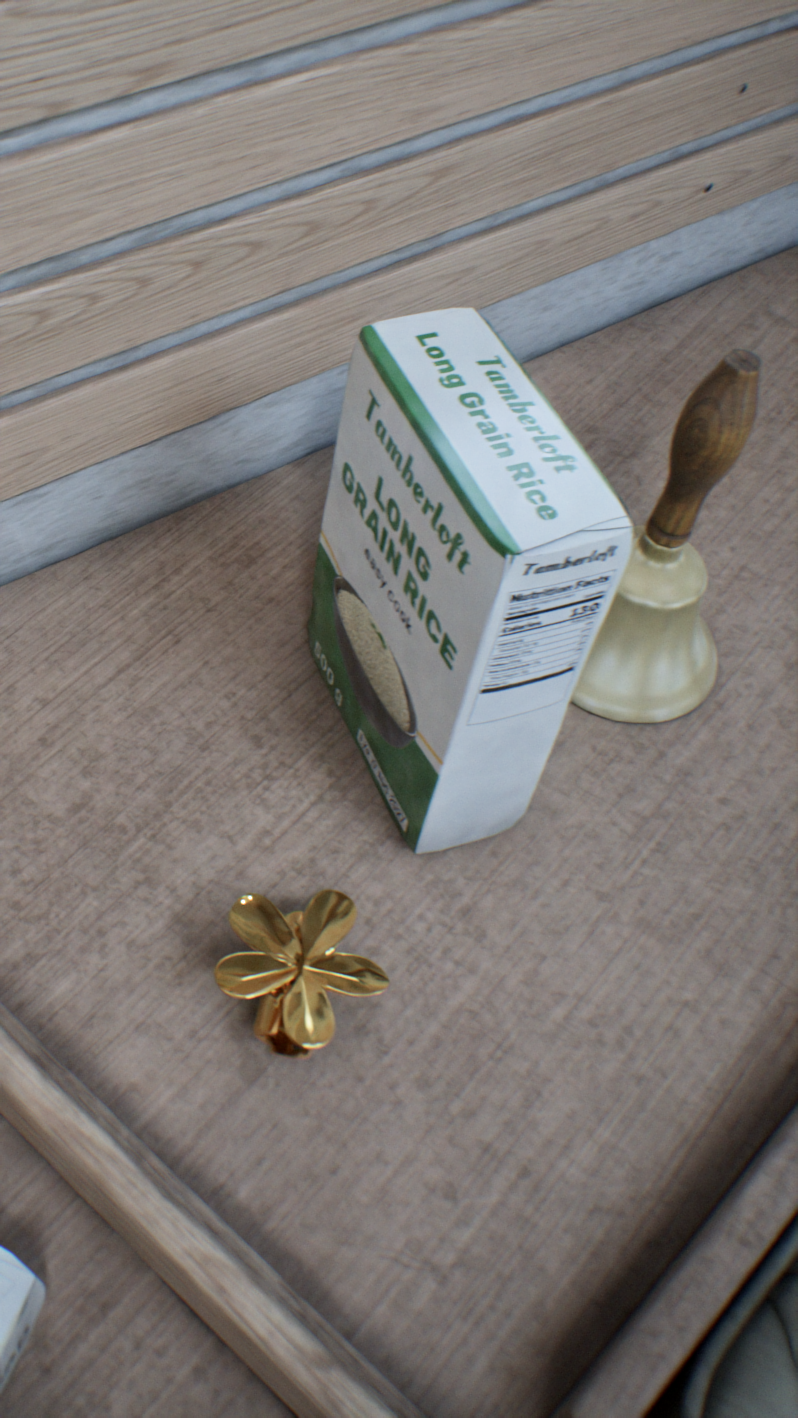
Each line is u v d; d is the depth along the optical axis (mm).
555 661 462
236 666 598
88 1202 401
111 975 501
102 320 547
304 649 605
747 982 505
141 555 639
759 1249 411
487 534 423
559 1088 477
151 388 589
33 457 577
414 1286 432
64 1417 367
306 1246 440
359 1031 489
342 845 540
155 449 628
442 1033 489
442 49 552
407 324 488
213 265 561
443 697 477
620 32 604
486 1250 440
